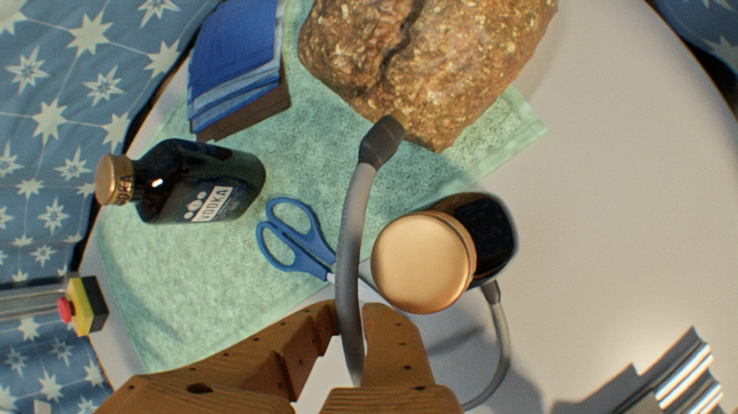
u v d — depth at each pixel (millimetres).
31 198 291
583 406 208
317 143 269
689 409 158
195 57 308
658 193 192
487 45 163
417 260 106
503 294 230
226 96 290
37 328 351
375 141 119
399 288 108
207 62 289
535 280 223
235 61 277
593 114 207
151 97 659
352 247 102
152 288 344
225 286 302
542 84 219
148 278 346
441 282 104
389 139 123
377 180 254
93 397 379
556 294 218
